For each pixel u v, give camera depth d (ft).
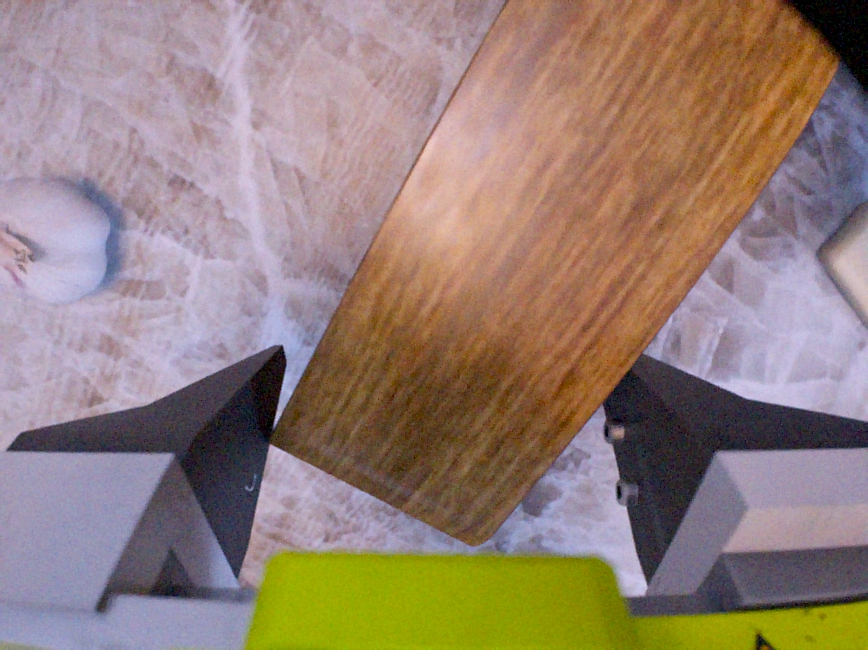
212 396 0.334
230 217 0.639
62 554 0.211
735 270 0.612
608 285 0.308
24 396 0.772
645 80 0.260
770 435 0.248
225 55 0.561
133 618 0.191
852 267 0.554
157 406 0.323
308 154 0.602
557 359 0.330
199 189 0.627
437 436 0.360
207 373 0.730
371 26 0.539
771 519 0.208
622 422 0.356
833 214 0.569
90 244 0.588
